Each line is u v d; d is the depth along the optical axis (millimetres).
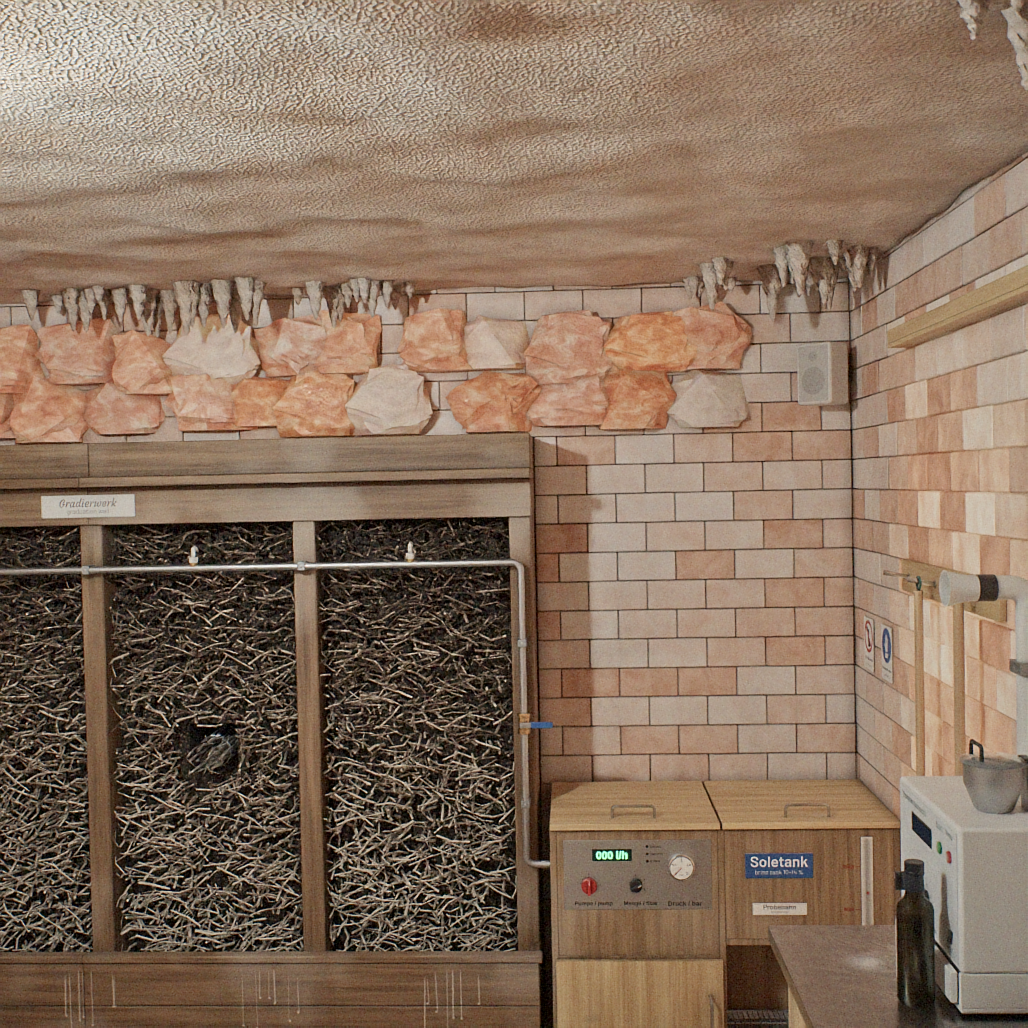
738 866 3601
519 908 3799
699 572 4133
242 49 1830
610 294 4124
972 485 2885
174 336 4201
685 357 4028
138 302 3909
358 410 4079
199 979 3692
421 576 3907
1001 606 2667
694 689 4145
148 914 3982
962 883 2094
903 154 2540
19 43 1793
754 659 4131
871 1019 2101
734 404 4068
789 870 3592
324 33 1770
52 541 3965
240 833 3887
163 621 3861
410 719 3823
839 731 4121
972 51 1911
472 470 3690
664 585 4140
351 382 4104
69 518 3823
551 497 4153
